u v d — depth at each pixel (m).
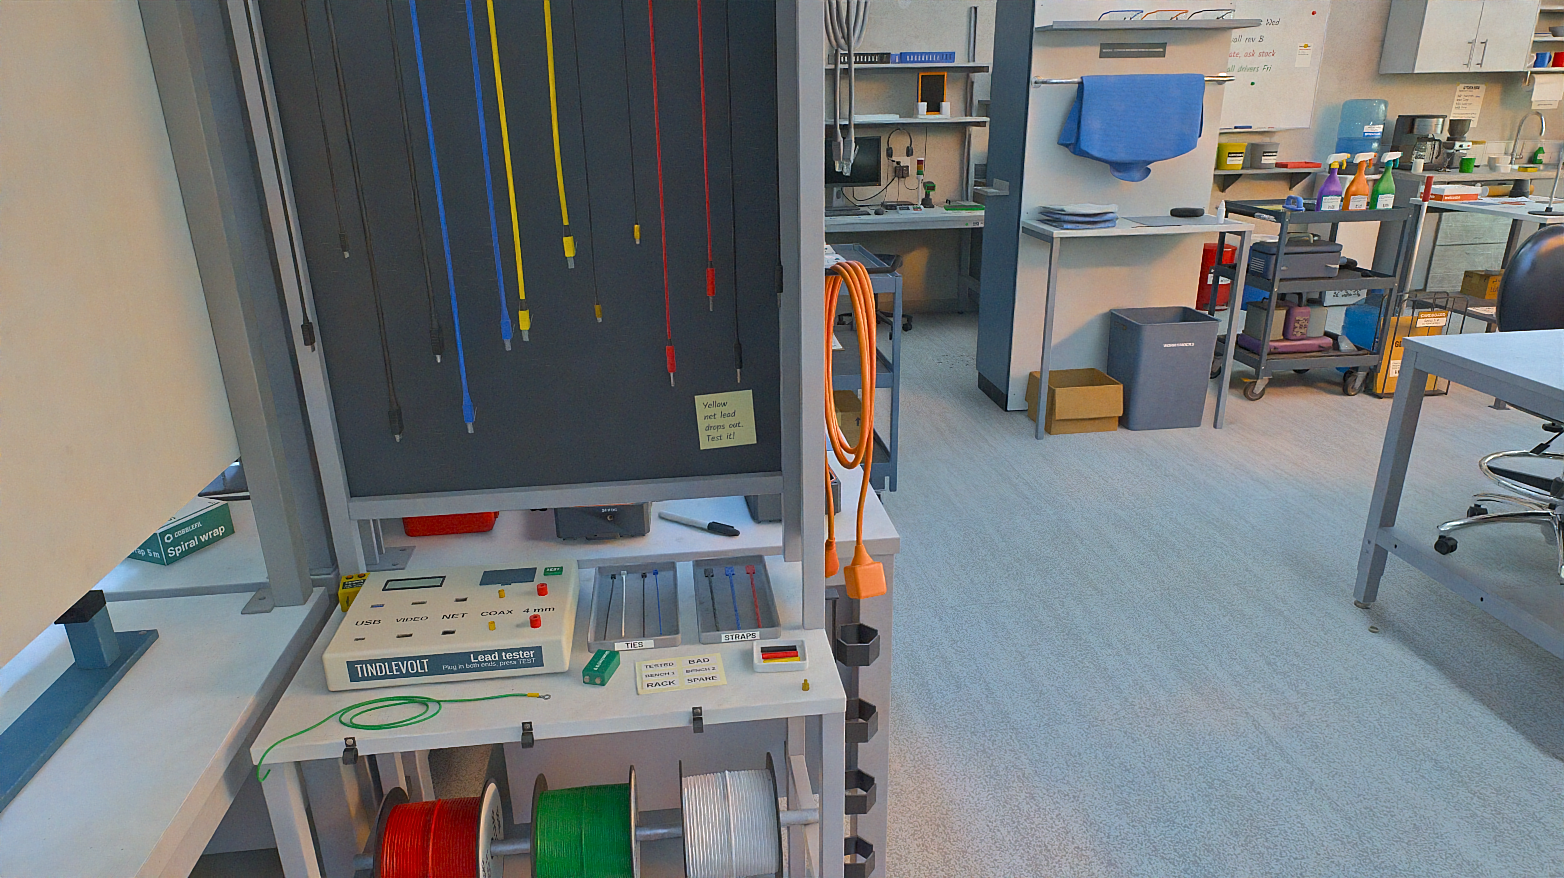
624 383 1.200
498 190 1.103
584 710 0.993
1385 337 4.725
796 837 1.459
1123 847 2.023
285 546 1.177
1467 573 2.544
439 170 1.088
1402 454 2.737
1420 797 2.149
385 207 1.095
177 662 1.090
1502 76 6.723
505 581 1.147
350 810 1.311
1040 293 4.495
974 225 5.860
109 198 0.894
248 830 1.467
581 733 0.984
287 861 1.000
